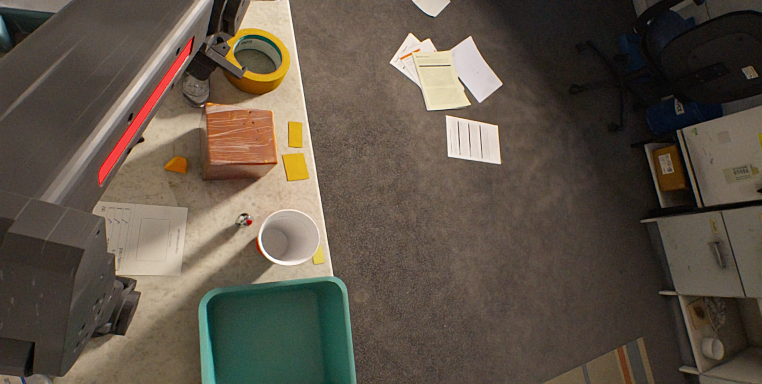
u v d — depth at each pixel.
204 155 0.533
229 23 0.295
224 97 0.613
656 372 2.051
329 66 1.553
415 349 1.479
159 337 0.515
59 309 0.146
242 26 0.647
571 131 2.123
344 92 1.559
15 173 0.139
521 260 1.790
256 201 0.604
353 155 1.523
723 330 2.199
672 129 2.371
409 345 1.472
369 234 1.488
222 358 0.540
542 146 1.998
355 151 1.530
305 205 0.636
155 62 0.196
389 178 1.572
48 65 0.166
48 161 0.146
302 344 0.589
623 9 2.612
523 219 1.844
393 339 1.449
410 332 1.484
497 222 1.771
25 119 0.150
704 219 1.945
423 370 1.477
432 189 1.652
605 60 2.215
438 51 1.816
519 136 1.939
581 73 2.266
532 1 2.198
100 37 0.186
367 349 1.399
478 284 1.661
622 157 2.281
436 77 1.766
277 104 0.648
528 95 2.027
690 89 1.793
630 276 2.107
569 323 1.846
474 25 1.955
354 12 1.655
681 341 2.157
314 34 1.551
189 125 0.582
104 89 0.173
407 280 1.520
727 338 2.202
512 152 1.897
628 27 2.595
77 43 0.179
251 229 0.593
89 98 0.167
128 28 0.197
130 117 0.185
